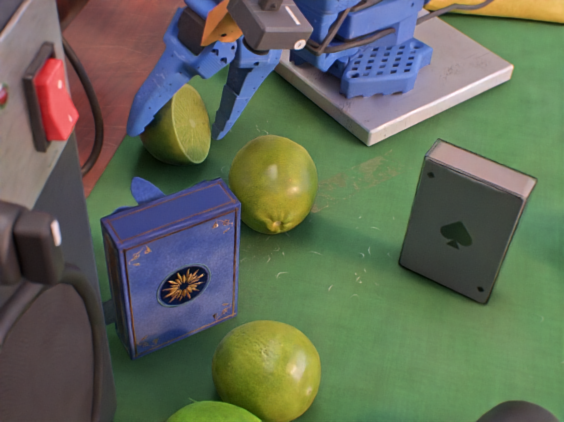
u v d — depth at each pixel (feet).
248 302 1.551
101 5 2.289
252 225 1.607
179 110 1.721
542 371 1.480
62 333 0.919
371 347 1.493
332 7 1.750
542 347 1.519
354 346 1.492
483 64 2.109
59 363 0.910
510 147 1.947
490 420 1.220
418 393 1.428
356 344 1.496
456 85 2.032
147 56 2.122
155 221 1.267
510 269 1.658
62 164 0.869
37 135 0.758
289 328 1.313
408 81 1.969
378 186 1.815
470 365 1.479
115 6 2.290
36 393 0.844
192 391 1.401
